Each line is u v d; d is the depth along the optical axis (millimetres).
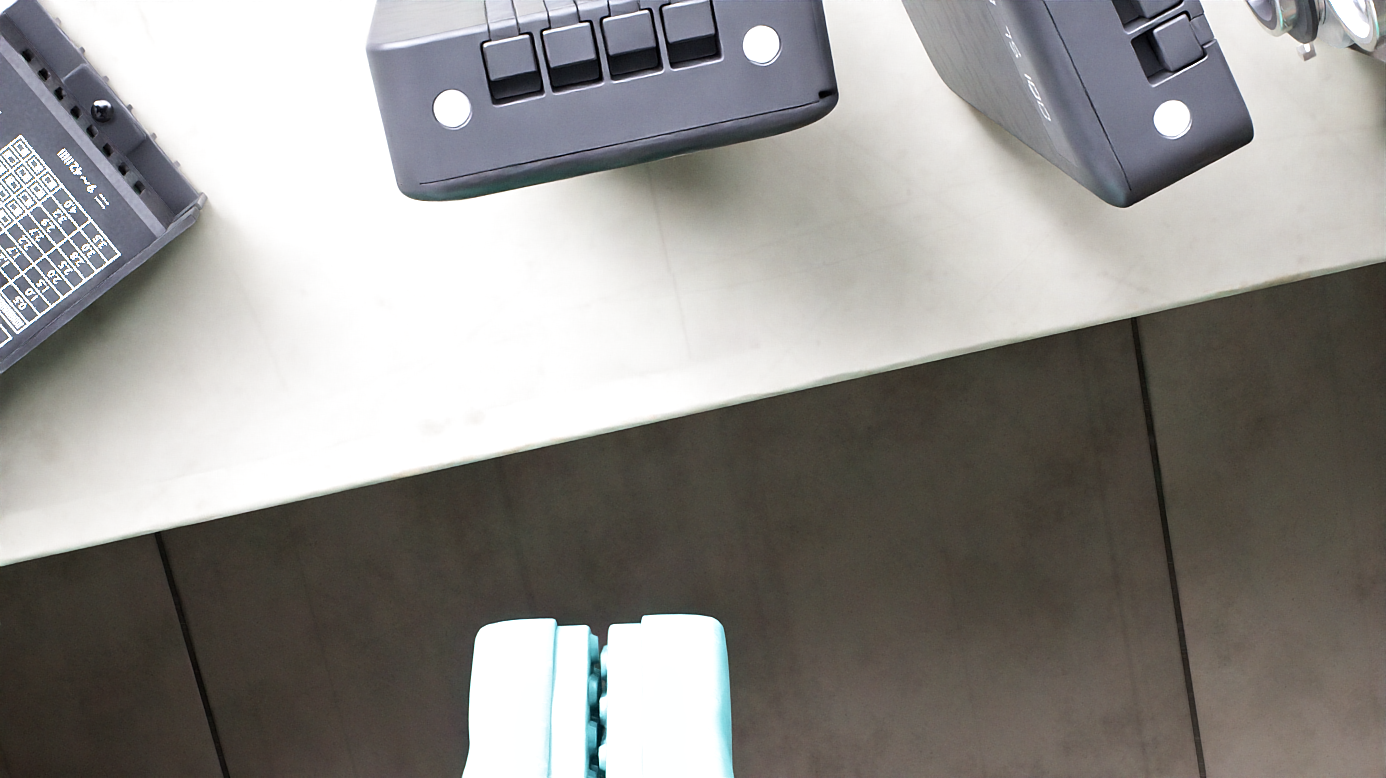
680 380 589
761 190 578
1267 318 1202
